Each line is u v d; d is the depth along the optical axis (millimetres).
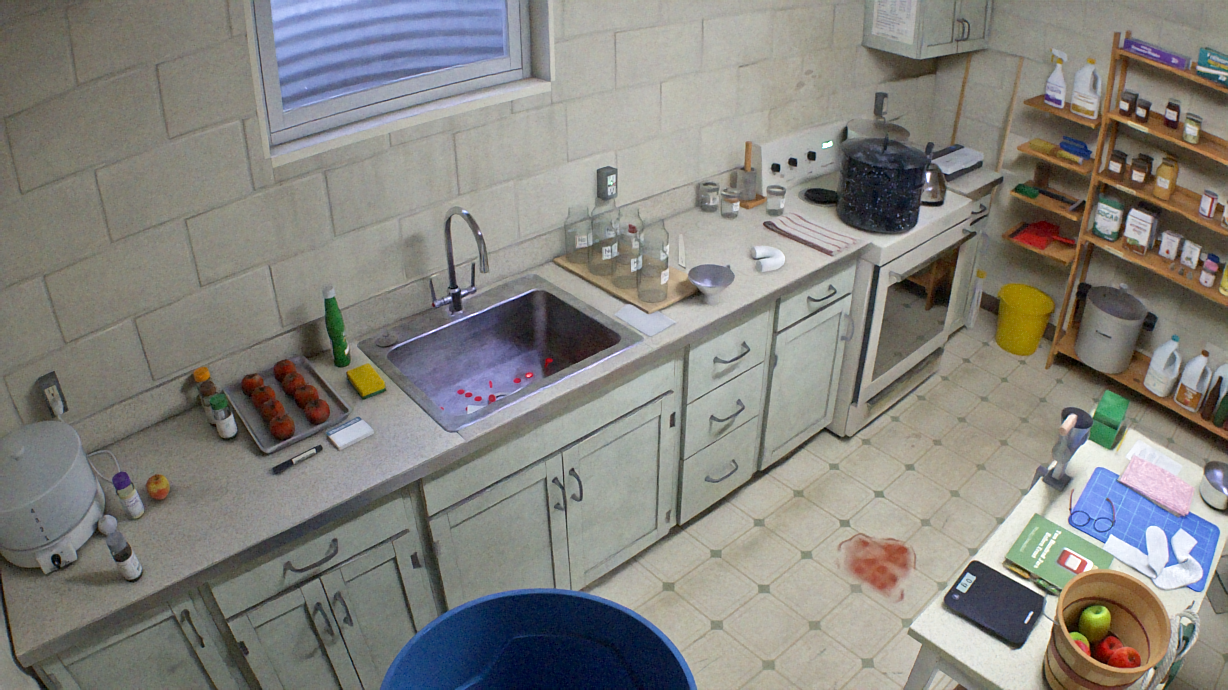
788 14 3007
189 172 1804
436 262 2432
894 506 2992
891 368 3272
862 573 2715
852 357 3122
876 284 2924
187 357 1992
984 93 3763
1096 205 3485
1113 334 3329
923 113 4003
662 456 2561
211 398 1882
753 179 3055
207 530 1651
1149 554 1687
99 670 1487
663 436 2521
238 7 1708
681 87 2799
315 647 1919
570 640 1751
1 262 1528
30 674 1364
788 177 3260
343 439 1916
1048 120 3529
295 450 1897
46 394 1690
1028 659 1500
